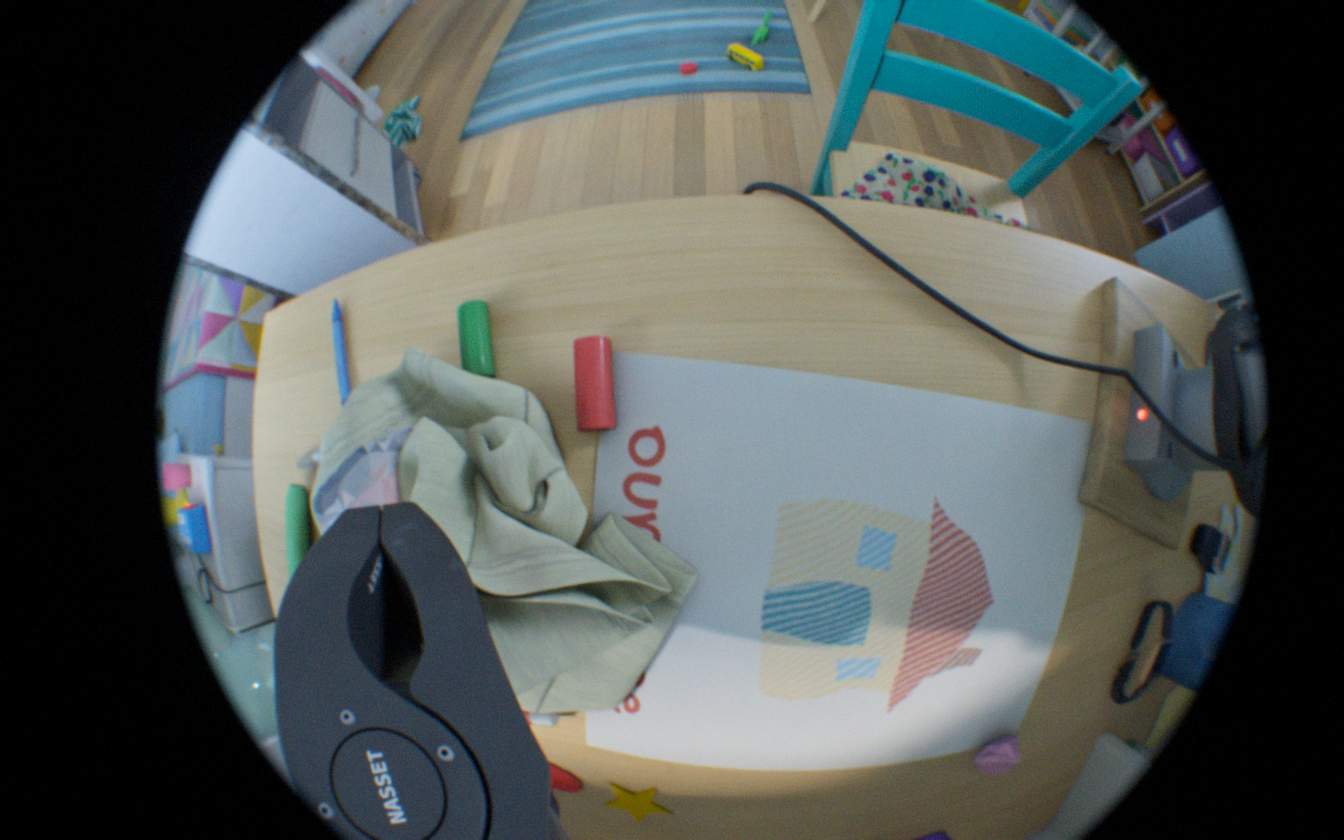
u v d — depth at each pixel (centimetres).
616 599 16.8
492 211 95.8
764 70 94.8
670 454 17.9
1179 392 12.3
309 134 38.2
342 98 49.4
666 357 18.1
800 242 18.3
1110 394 15.7
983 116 34.3
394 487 14.5
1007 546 17.0
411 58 106.6
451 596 8.2
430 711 5.6
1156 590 15.9
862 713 16.8
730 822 16.7
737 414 17.9
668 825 16.8
